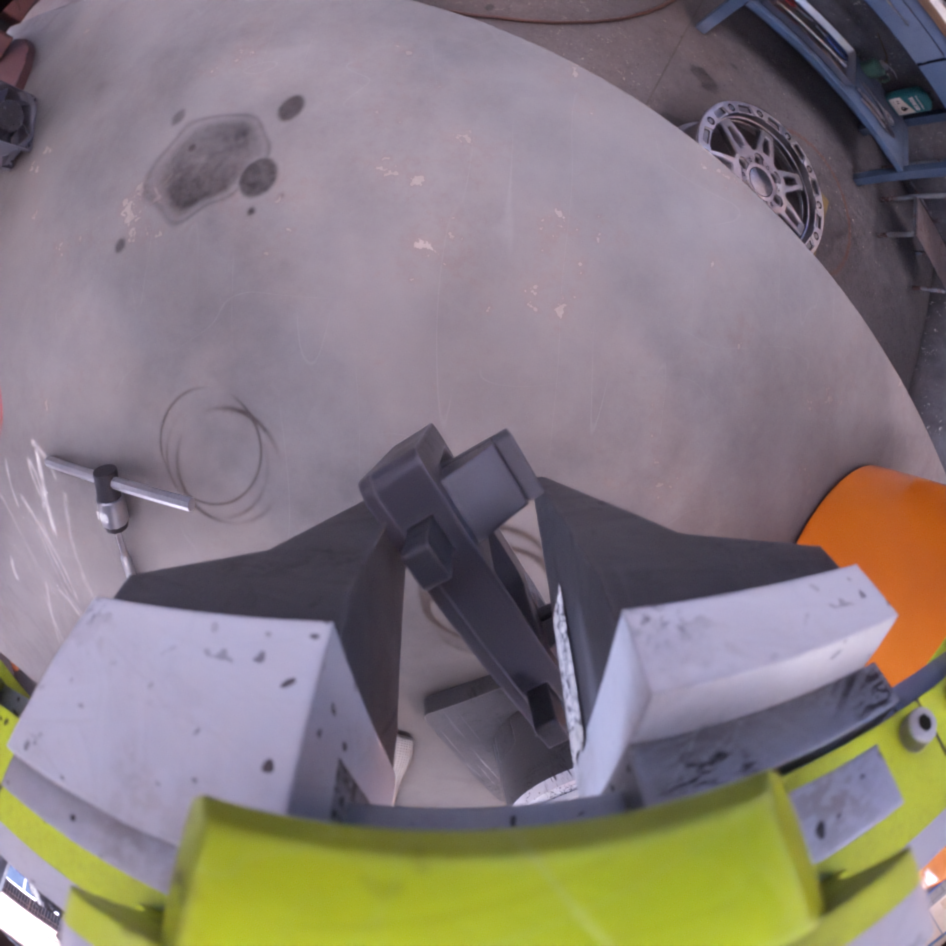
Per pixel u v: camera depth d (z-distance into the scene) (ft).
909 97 1.528
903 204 3.251
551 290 0.647
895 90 1.741
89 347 0.546
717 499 0.809
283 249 0.570
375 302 0.618
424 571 0.210
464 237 0.605
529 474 0.283
